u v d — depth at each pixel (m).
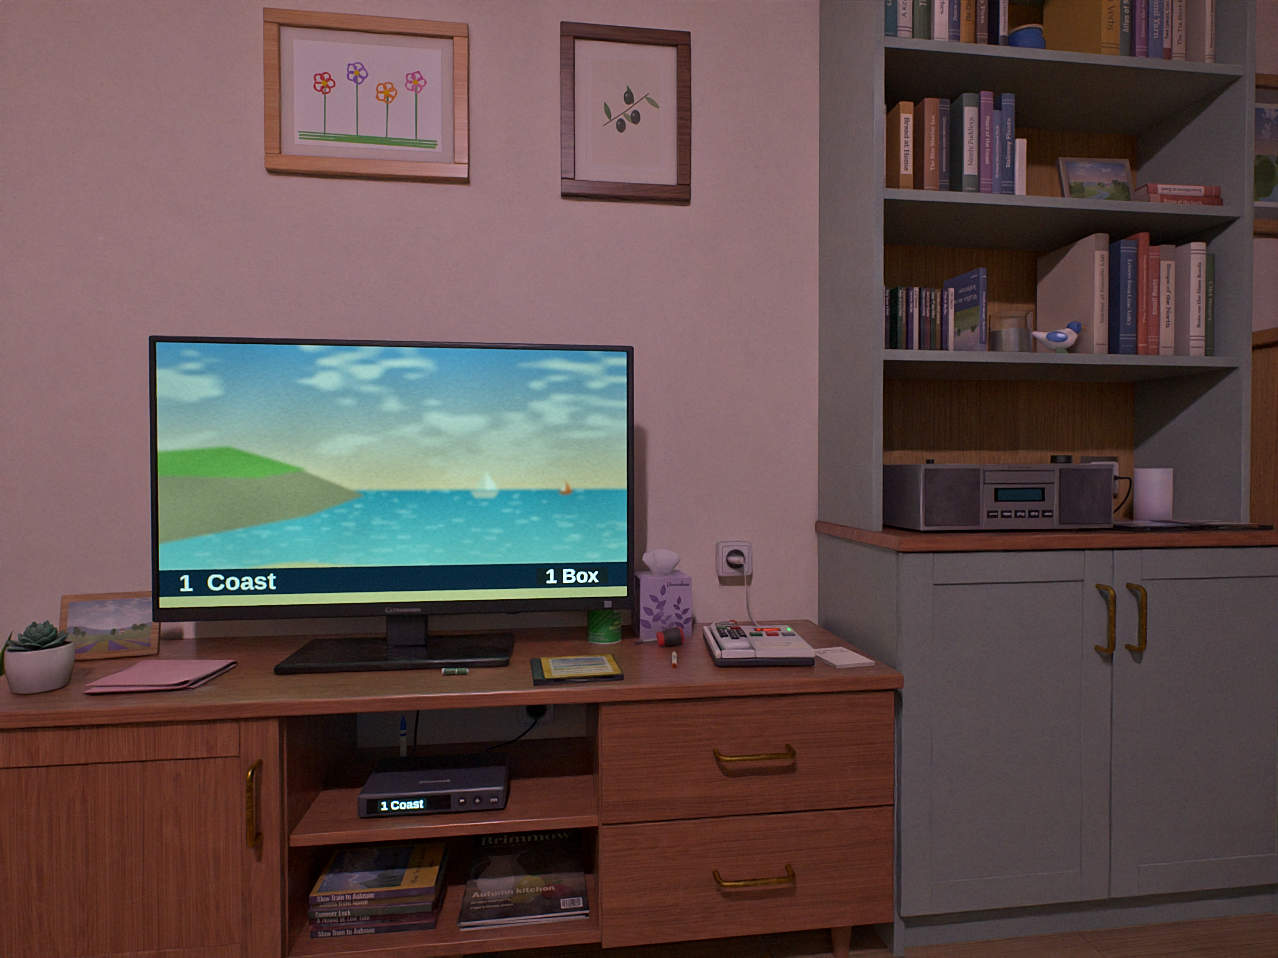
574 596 1.295
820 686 1.136
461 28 1.457
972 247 1.607
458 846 1.378
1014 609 1.239
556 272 1.513
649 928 1.118
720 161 1.556
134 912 1.022
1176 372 1.499
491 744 1.427
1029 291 1.634
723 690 1.115
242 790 1.035
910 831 1.216
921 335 1.353
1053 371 1.481
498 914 1.144
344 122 1.440
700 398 1.559
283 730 1.060
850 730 1.157
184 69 1.410
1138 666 1.269
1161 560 1.271
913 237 1.537
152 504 1.199
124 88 1.396
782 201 1.576
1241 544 1.282
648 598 1.393
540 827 1.123
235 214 1.427
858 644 1.376
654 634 1.397
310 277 1.448
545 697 1.079
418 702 1.054
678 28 1.539
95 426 1.400
